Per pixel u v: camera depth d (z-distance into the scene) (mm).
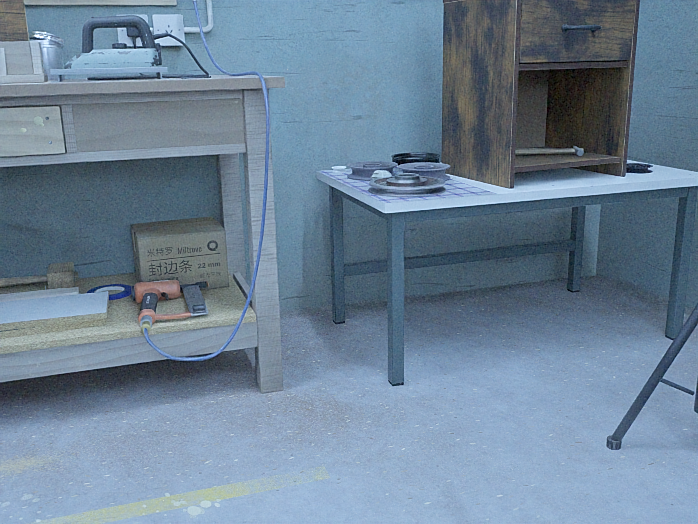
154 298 1866
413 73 2404
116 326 1771
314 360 2093
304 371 2020
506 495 1425
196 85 1605
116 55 1645
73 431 1715
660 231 2479
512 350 2133
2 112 1534
